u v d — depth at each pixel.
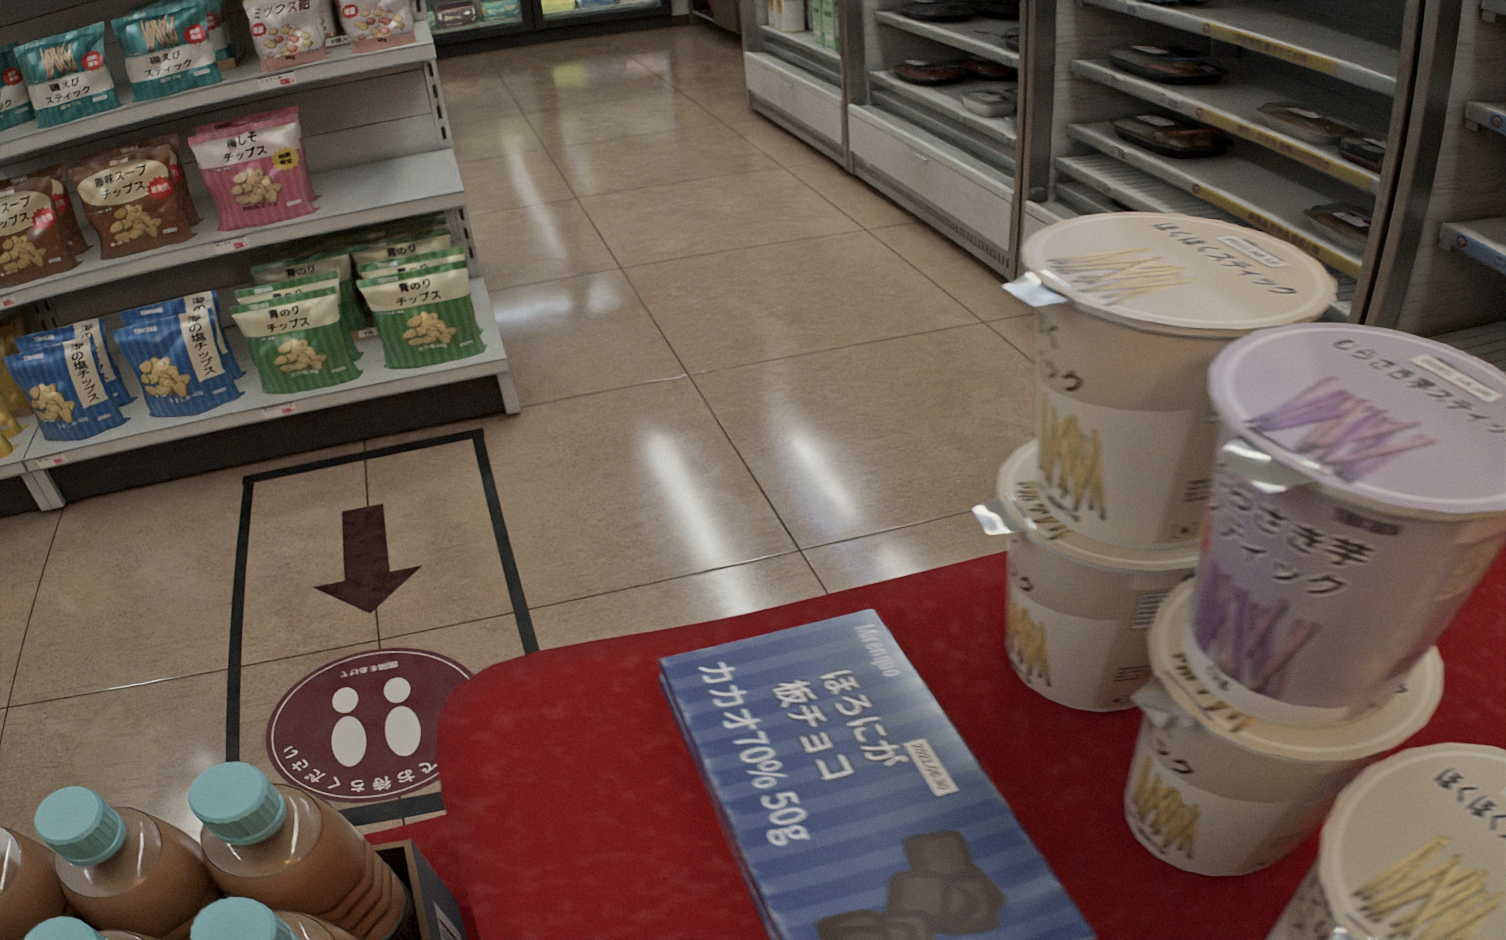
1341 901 0.191
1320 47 1.357
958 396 1.902
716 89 4.002
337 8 1.603
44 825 0.311
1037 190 2.054
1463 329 1.358
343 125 1.857
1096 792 0.328
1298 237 1.478
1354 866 0.199
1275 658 0.225
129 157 1.536
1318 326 0.238
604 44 5.046
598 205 2.881
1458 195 1.182
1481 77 1.066
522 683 0.364
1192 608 0.254
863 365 2.017
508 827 0.313
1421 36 1.035
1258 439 0.198
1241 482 0.212
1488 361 1.261
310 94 1.796
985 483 1.671
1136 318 0.244
